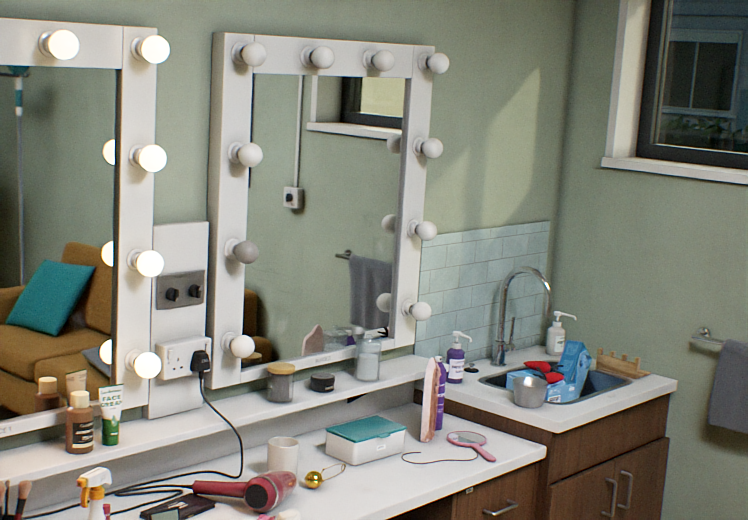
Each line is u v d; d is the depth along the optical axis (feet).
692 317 12.140
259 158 9.090
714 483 12.152
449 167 11.589
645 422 11.915
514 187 12.483
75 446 8.313
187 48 8.929
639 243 12.489
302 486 9.305
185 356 9.151
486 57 11.725
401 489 9.361
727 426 11.669
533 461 10.483
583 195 12.919
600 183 12.753
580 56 12.771
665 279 12.315
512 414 10.865
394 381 10.740
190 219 9.244
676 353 12.311
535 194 12.804
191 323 9.310
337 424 10.893
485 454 10.196
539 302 13.190
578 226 13.005
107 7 8.338
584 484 11.068
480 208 12.094
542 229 12.975
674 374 12.352
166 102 8.870
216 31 9.110
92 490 7.759
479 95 11.748
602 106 12.640
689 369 12.223
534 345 13.268
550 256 13.248
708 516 12.237
